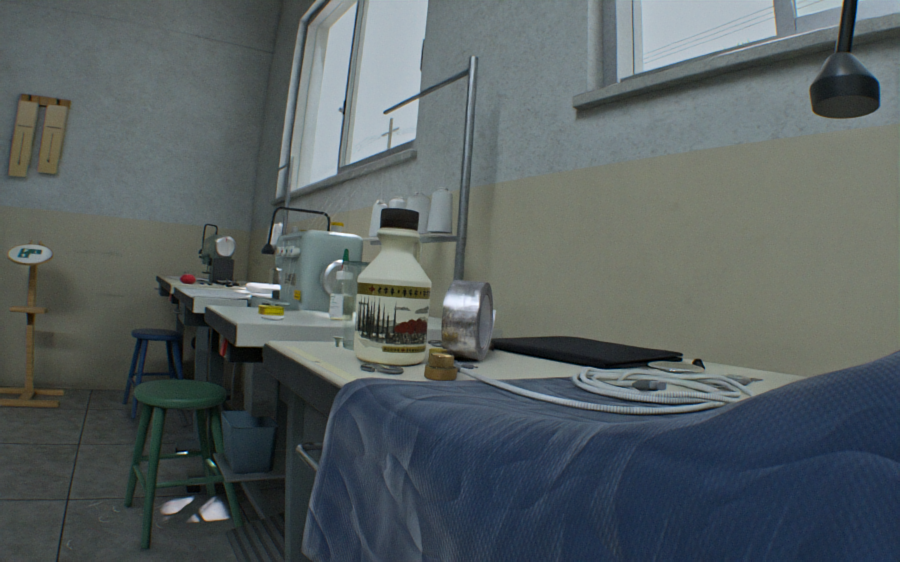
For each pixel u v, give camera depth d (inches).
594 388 16.98
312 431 19.61
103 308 114.41
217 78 128.56
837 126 24.01
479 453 10.14
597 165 39.02
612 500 7.43
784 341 26.08
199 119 126.53
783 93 26.73
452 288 23.57
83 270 111.60
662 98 34.18
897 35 20.80
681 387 19.33
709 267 30.58
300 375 19.84
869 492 5.20
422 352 21.42
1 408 85.51
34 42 101.75
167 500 63.59
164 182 122.26
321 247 48.58
